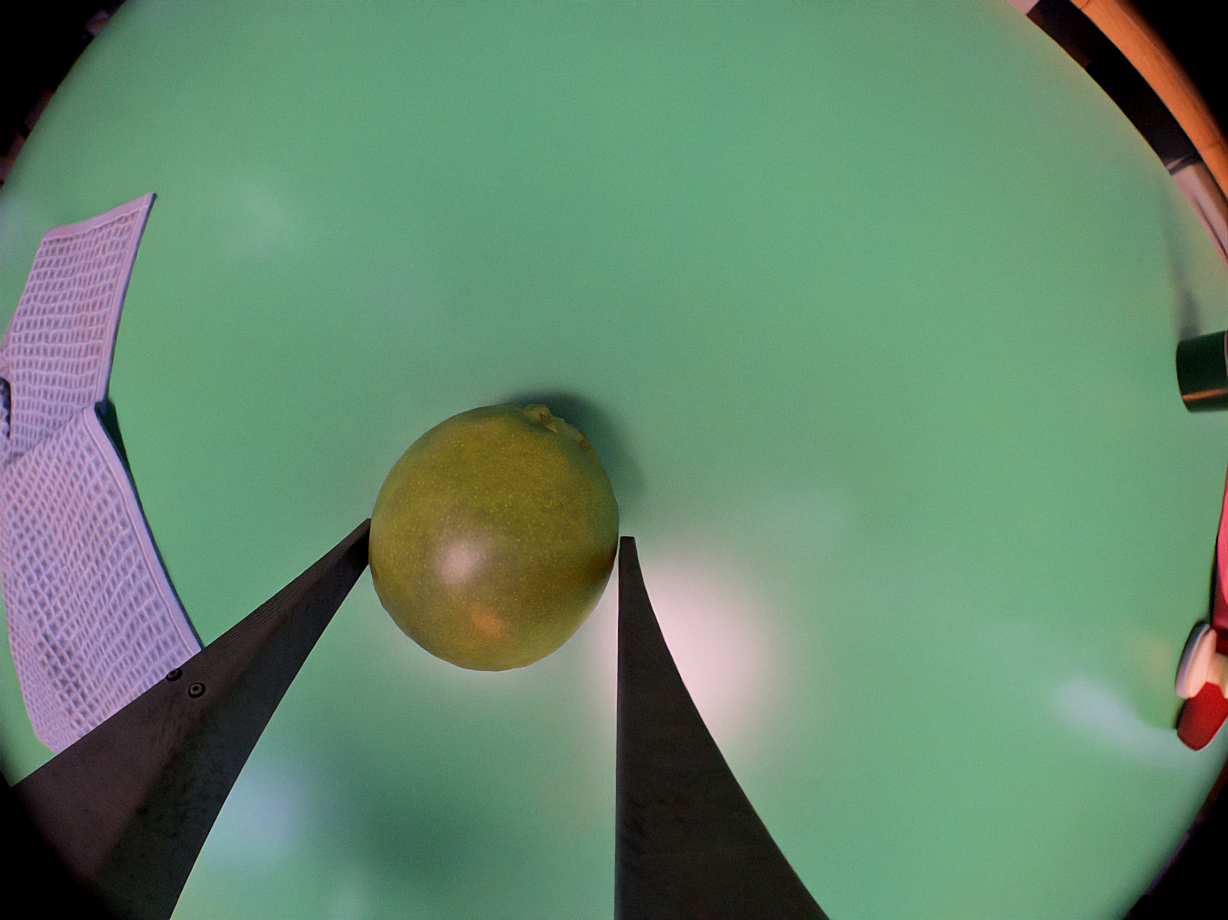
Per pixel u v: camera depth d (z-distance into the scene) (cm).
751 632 15.0
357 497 14.9
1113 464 15.3
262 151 14.8
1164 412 15.4
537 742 14.9
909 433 15.1
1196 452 15.5
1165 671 15.5
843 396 15.1
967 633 15.2
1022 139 15.3
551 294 15.0
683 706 6.6
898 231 15.1
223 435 14.8
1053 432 15.2
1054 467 15.2
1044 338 15.2
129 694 14.3
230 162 14.8
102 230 14.3
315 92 14.9
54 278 13.6
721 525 15.0
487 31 15.0
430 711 14.9
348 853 14.8
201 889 14.6
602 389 15.0
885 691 15.1
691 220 15.0
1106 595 15.3
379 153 14.9
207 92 14.7
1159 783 15.6
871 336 15.1
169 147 14.7
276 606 7.7
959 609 15.2
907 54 15.2
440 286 14.9
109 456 13.9
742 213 15.1
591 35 15.0
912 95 15.2
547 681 15.0
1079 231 15.3
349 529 14.9
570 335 15.0
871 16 15.2
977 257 15.2
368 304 14.9
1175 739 15.6
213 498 14.8
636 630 8.3
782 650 15.1
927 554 15.1
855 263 15.1
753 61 15.1
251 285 14.8
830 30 15.2
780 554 15.1
